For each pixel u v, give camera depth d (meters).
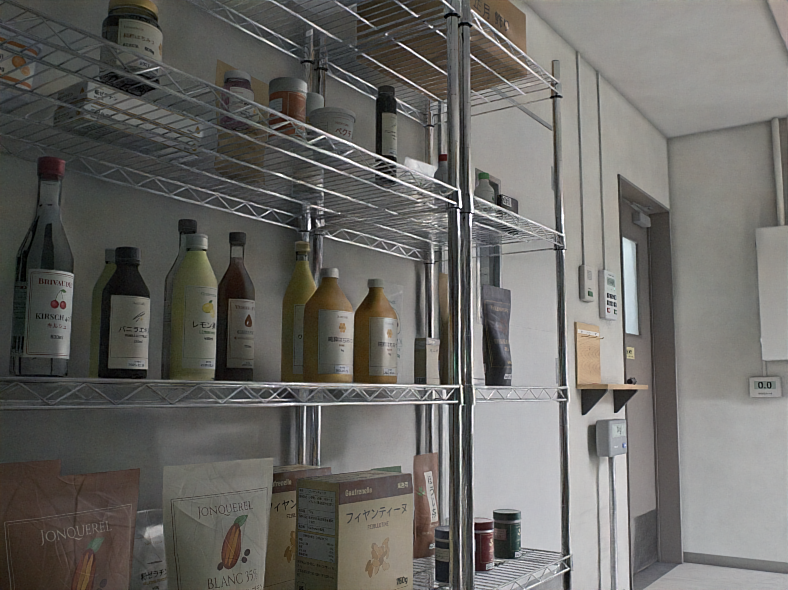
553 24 3.197
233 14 1.698
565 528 1.919
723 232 4.388
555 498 2.917
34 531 0.894
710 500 4.281
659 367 4.455
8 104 1.106
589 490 3.231
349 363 1.352
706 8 3.045
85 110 1.113
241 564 1.122
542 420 2.865
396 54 1.900
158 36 1.032
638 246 4.411
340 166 1.416
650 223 4.472
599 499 3.320
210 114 1.624
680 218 4.538
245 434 1.646
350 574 1.320
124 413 1.402
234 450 1.617
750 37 3.290
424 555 1.877
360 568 1.340
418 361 1.966
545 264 2.982
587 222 3.419
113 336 0.982
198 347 1.086
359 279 2.014
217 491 1.134
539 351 2.883
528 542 2.704
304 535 1.356
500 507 2.549
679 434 4.416
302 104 1.277
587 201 3.437
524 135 2.903
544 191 3.023
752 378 4.193
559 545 2.920
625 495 3.598
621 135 3.907
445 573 1.614
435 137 2.382
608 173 3.699
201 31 1.617
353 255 2.000
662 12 3.083
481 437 2.474
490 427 2.528
